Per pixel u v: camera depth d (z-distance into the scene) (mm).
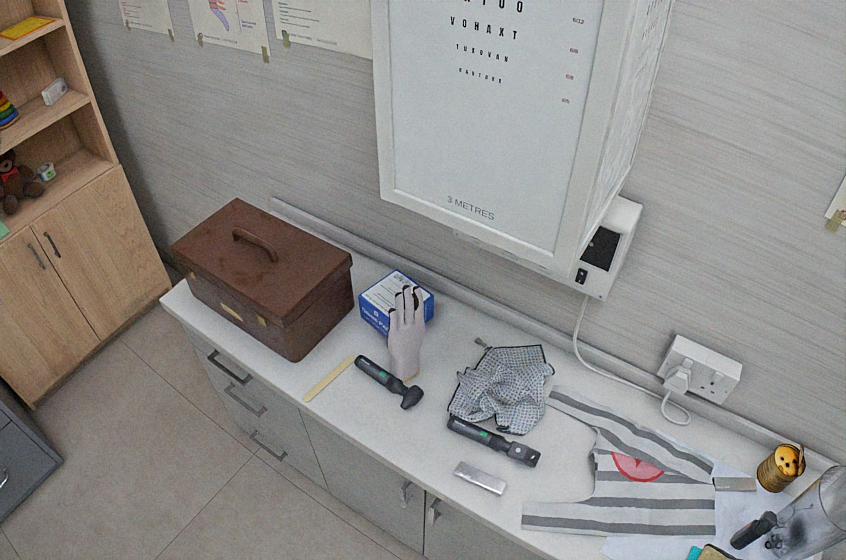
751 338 850
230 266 1107
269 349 1158
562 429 1012
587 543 845
